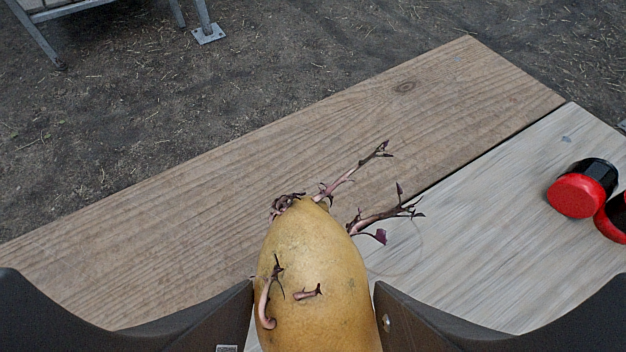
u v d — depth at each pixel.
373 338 0.128
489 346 0.055
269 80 1.589
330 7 1.947
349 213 0.307
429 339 0.078
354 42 1.756
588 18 1.868
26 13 1.416
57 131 1.414
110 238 0.295
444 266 0.279
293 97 1.522
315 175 0.331
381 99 0.392
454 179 0.328
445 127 0.366
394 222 0.302
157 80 1.594
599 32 1.794
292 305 0.119
